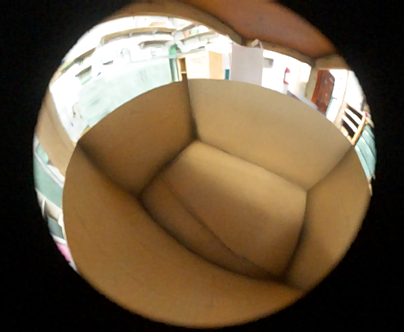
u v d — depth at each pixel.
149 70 1.013
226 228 0.183
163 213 0.219
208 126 0.322
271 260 0.107
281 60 0.749
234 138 0.294
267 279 0.073
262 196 0.223
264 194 0.227
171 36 1.085
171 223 0.203
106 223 0.051
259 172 0.283
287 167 0.231
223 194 0.238
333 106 0.636
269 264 0.101
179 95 0.242
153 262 0.054
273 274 0.078
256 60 0.179
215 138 0.342
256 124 0.220
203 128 0.341
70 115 0.436
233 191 0.241
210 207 0.219
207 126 0.324
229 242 0.160
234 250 0.146
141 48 0.872
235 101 0.212
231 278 0.080
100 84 0.532
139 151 0.215
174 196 0.251
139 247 0.063
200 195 0.240
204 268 0.097
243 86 0.174
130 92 0.989
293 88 0.970
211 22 0.145
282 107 0.151
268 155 0.254
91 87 0.436
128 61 0.898
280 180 0.256
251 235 0.163
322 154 0.129
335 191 0.078
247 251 0.140
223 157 0.331
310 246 0.067
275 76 1.045
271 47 0.301
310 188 0.198
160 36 0.920
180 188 0.256
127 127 0.164
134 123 0.175
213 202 0.226
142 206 0.223
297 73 0.724
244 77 0.240
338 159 0.088
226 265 0.128
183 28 0.836
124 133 0.163
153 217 0.213
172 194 0.255
